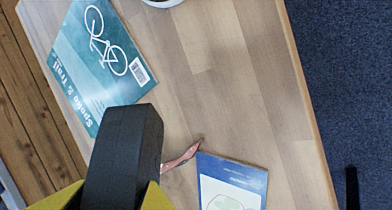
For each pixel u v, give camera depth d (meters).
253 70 0.247
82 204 0.121
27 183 0.876
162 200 0.115
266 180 0.280
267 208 0.301
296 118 0.239
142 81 0.346
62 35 0.428
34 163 0.907
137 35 0.326
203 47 0.272
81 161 1.055
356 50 0.776
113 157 0.131
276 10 0.214
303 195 0.265
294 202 0.275
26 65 0.946
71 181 1.005
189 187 0.378
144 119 0.142
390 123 0.792
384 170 0.852
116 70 0.372
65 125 1.028
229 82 0.269
